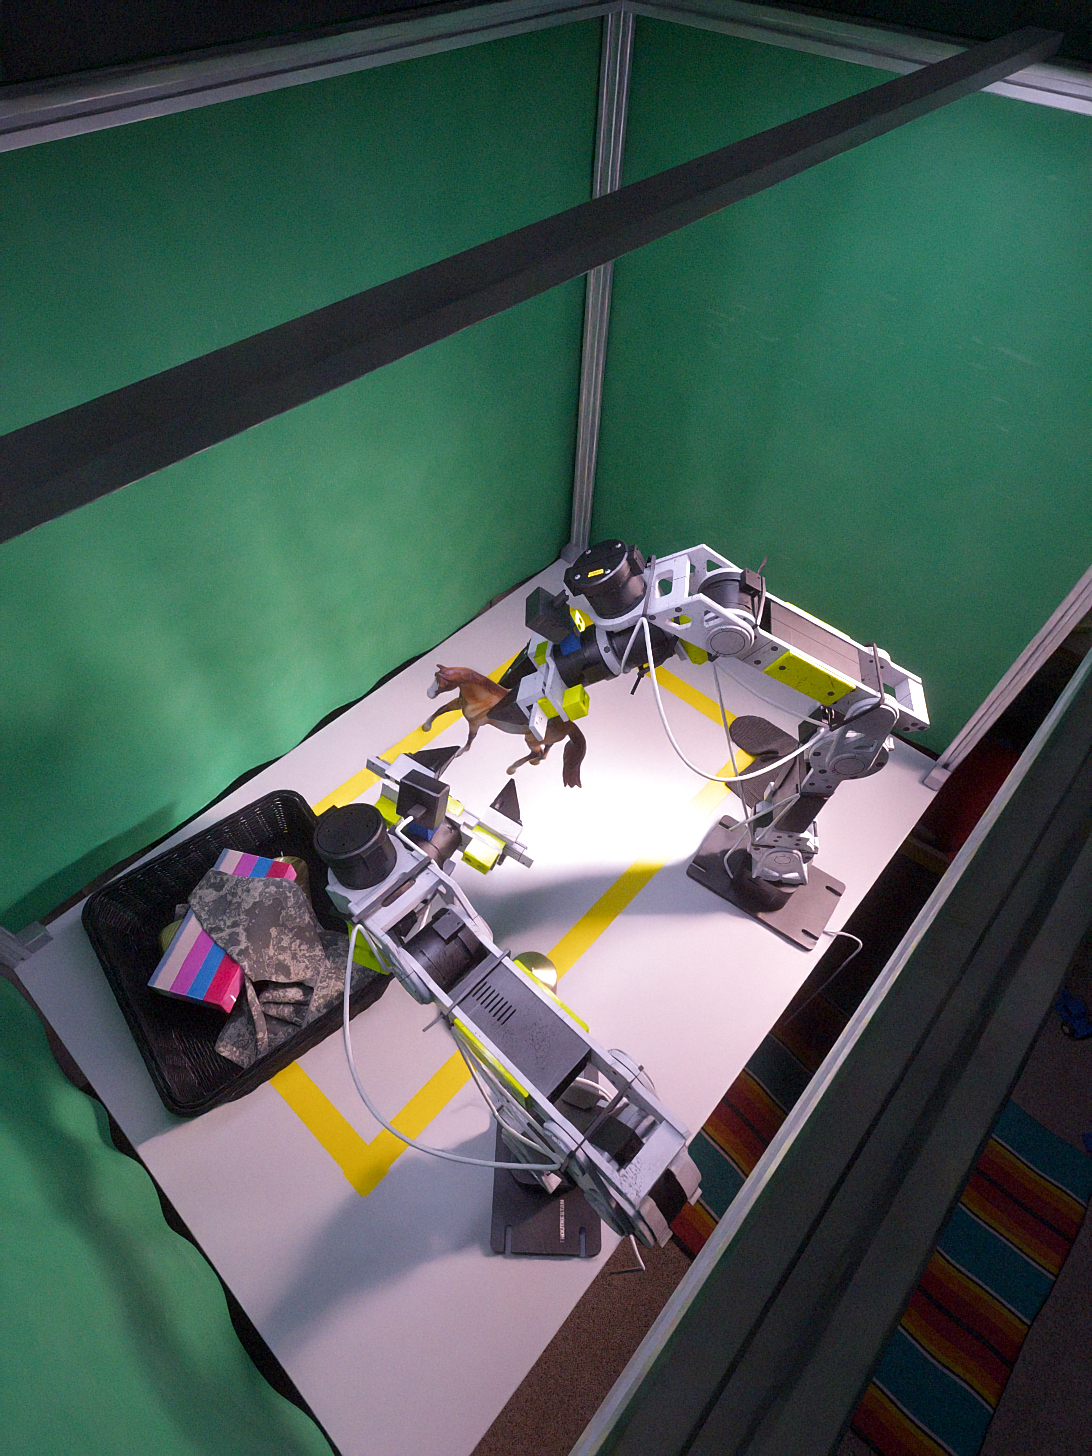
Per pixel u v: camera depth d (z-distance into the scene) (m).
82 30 0.843
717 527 1.343
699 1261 0.157
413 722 1.315
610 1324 1.409
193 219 0.726
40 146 0.611
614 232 0.393
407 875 0.642
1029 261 0.816
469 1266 0.852
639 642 0.746
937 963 0.176
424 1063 0.980
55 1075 0.919
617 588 0.697
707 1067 0.985
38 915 1.076
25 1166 0.646
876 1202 0.150
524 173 0.986
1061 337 0.835
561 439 1.359
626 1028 1.013
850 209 0.901
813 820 0.938
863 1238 0.144
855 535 1.154
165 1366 0.621
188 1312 0.727
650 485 1.383
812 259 0.966
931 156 0.822
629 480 1.416
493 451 1.250
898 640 1.208
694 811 1.220
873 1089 0.159
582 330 1.246
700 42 0.907
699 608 0.680
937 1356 1.388
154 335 0.752
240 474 0.919
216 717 1.127
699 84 0.935
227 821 1.090
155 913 1.084
